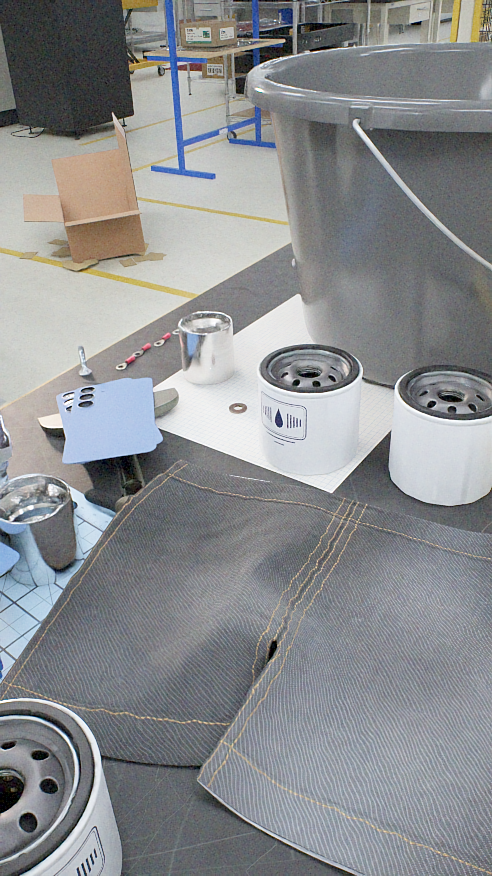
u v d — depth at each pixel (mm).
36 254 3351
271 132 5416
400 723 360
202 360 643
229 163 4665
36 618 428
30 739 293
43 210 3231
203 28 4273
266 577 422
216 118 5952
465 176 482
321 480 534
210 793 332
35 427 609
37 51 5190
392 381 617
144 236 3510
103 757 355
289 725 357
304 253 613
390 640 406
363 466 547
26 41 5202
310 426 513
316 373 540
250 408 621
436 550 465
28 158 4990
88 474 551
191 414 617
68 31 5059
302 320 765
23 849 257
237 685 373
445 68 716
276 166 4557
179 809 332
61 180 3445
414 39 10429
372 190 514
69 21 5042
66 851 251
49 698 379
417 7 5903
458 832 310
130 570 453
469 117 442
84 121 5406
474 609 422
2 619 428
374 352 605
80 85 5279
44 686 385
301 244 612
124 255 3297
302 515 490
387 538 476
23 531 425
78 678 389
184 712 362
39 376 2367
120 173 3497
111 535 473
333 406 507
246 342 726
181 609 425
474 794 324
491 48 699
